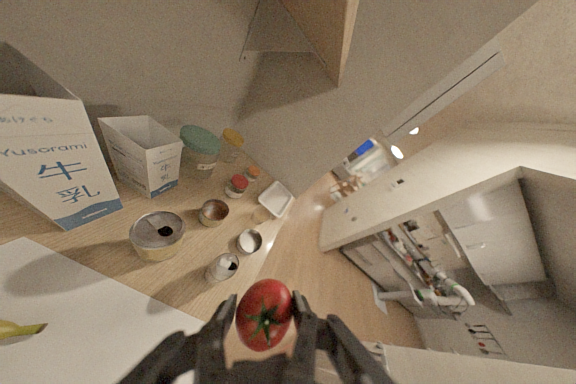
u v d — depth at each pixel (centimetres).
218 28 25.1
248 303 11.0
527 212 138.6
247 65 37.4
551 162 72.9
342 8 11.2
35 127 10.6
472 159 109.9
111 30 16.0
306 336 7.4
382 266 221.4
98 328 17.0
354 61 35.8
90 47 15.6
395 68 34.7
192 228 31.1
